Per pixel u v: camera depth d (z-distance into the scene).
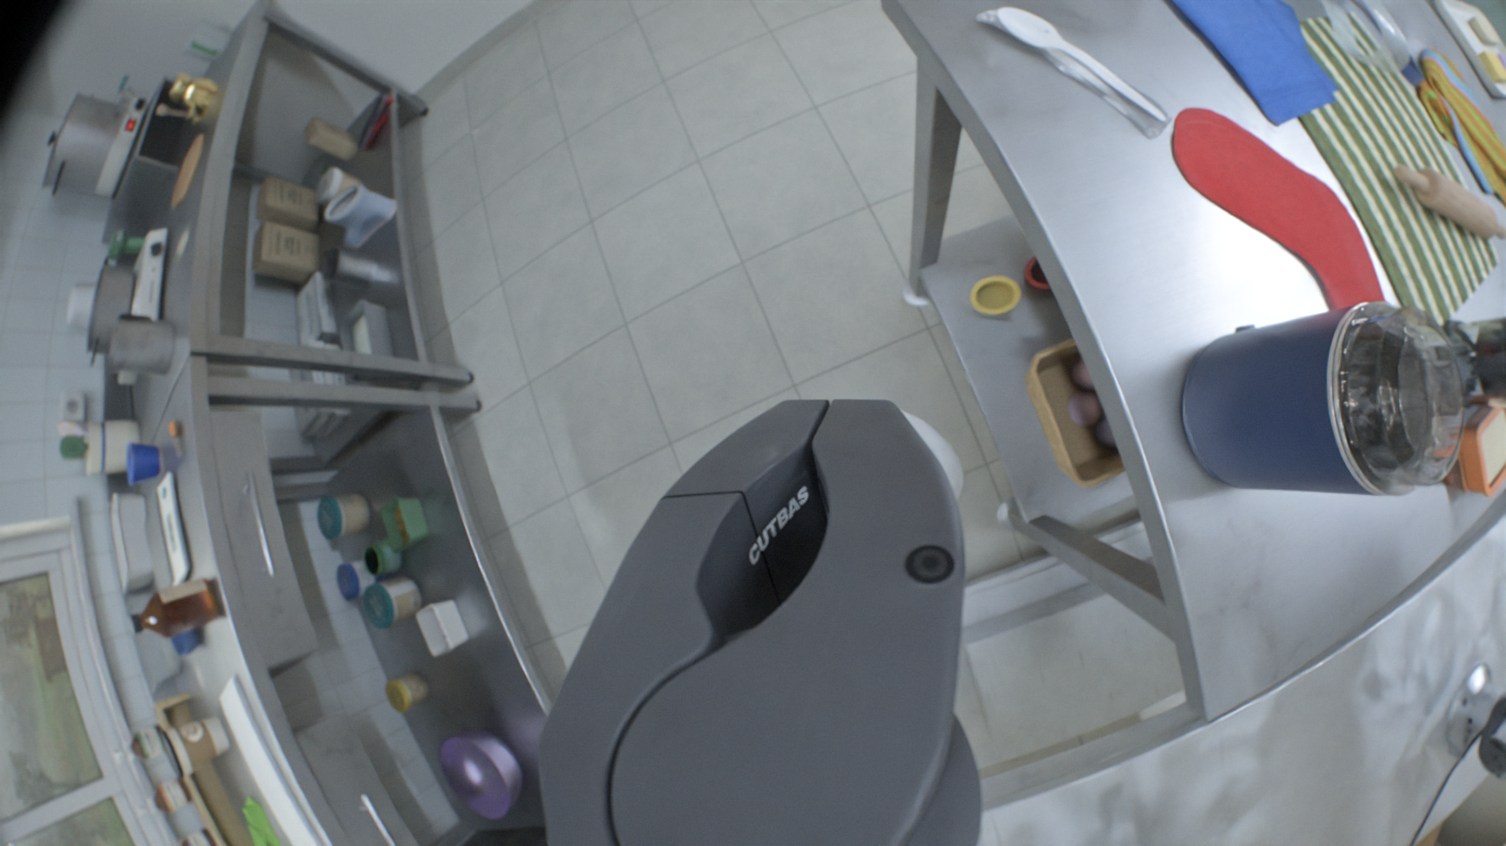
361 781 0.606
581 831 0.064
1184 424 0.320
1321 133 0.268
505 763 1.091
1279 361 0.209
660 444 1.291
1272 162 0.281
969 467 1.199
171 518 0.473
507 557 1.382
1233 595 0.322
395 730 1.222
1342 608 0.307
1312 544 0.309
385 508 1.104
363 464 1.194
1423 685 0.320
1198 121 0.289
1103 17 0.294
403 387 1.151
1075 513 0.964
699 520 0.104
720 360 1.255
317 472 1.251
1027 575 1.059
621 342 1.285
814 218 1.198
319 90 0.944
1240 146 0.285
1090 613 0.944
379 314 1.115
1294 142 0.279
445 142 1.326
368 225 1.097
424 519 1.161
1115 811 0.380
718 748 0.071
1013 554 1.200
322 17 0.699
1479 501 0.268
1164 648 0.927
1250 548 0.318
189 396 0.465
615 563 1.333
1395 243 0.266
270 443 1.081
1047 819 0.388
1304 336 0.192
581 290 1.290
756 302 1.232
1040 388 0.830
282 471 1.073
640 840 0.062
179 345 0.472
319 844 0.482
